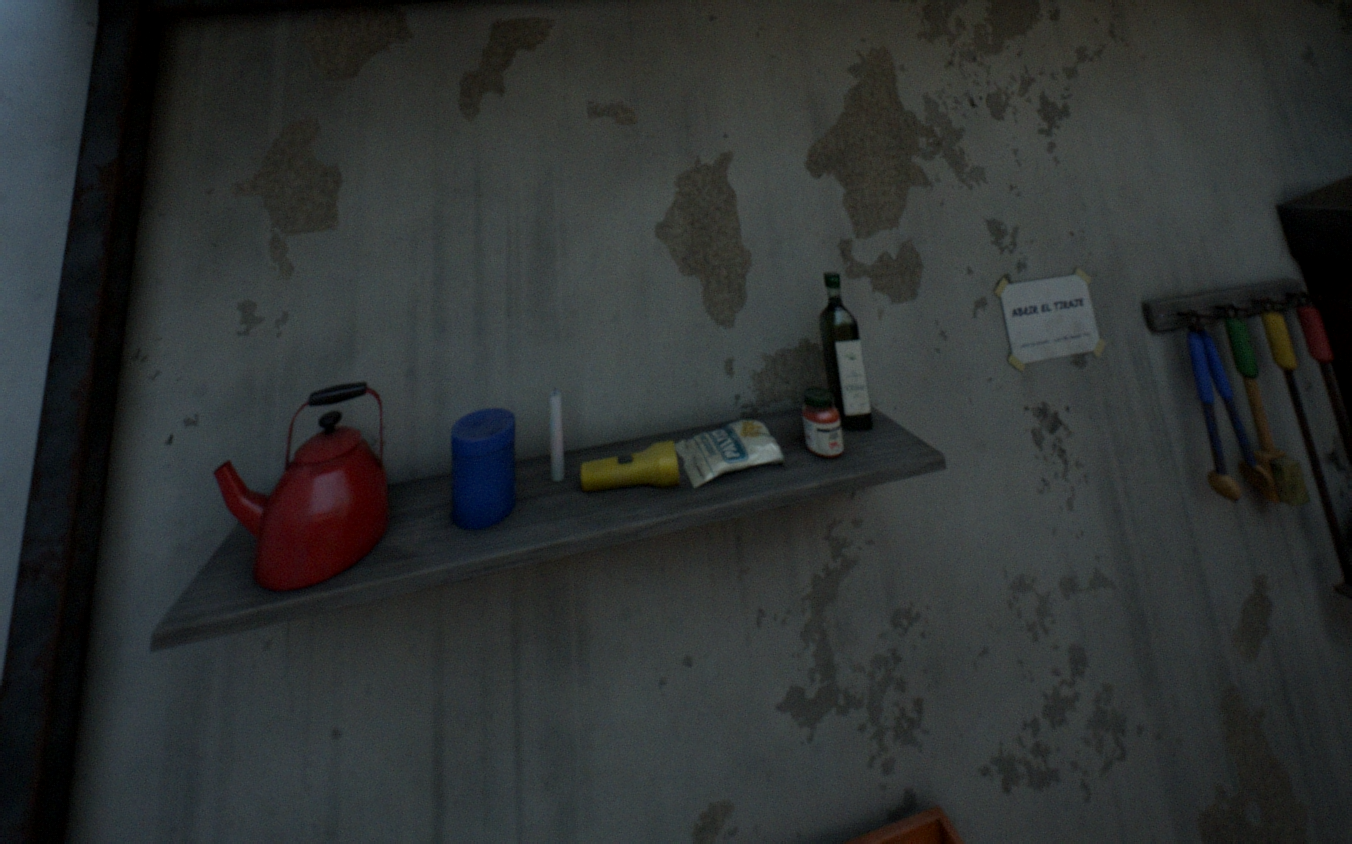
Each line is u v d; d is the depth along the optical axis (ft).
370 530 2.299
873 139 3.836
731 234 3.463
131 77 2.721
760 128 3.668
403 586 2.133
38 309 2.638
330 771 2.496
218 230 2.870
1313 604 3.770
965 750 3.090
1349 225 4.110
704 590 2.986
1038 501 3.508
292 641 2.568
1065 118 4.244
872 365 3.471
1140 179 4.269
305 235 2.951
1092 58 4.440
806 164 3.682
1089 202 4.116
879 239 3.676
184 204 2.863
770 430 3.060
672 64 3.634
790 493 2.518
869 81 3.935
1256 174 4.545
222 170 2.935
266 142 3.010
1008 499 3.468
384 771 2.536
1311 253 4.311
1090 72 4.402
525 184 3.258
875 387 3.444
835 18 3.991
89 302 2.480
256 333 2.806
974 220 3.867
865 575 3.182
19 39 2.868
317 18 3.213
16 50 2.854
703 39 3.724
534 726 2.694
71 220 2.533
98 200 2.572
